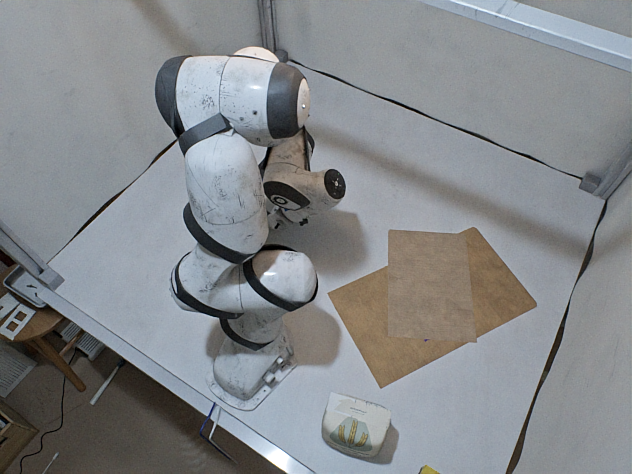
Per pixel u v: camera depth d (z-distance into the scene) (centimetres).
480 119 144.7
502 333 114.0
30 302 163.2
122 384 197.4
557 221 131.5
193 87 62.9
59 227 123.1
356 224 131.1
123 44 115.5
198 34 135.7
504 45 123.0
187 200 135.6
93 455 182.8
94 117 116.9
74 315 116.9
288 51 167.1
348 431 89.0
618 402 68.0
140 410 191.8
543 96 127.2
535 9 53.2
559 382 95.9
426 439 101.2
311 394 106.3
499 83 132.2
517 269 123.4
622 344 75.3
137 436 186.5
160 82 64.1
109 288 120.6
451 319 115.7
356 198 135.9
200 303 79.6
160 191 137.3
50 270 119.3
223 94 62.2
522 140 141.4
